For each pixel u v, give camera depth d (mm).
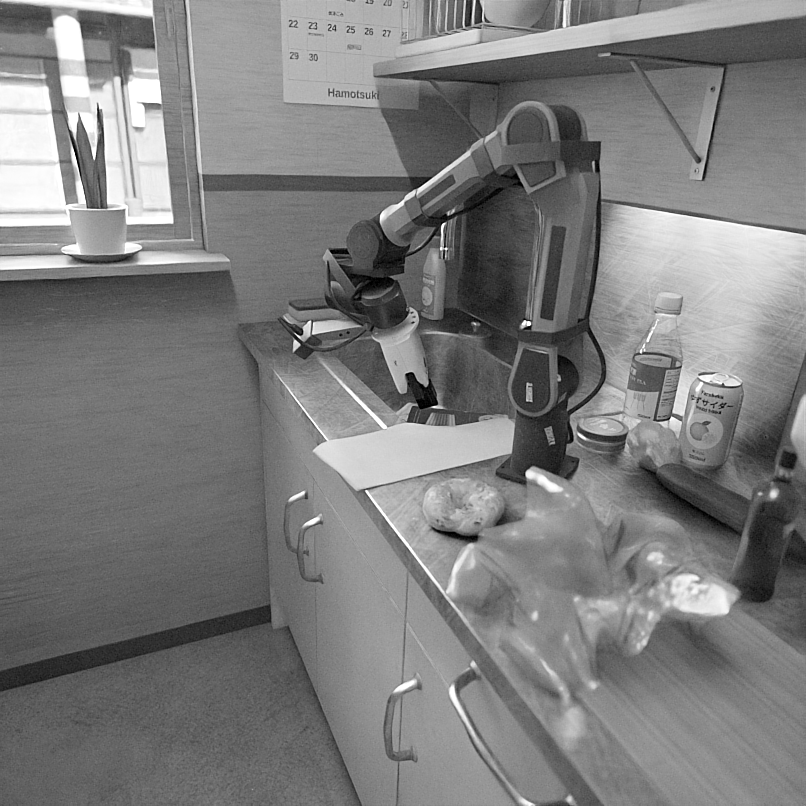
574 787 464
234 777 1369
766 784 446
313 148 1388
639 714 497
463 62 1032
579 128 721
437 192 800
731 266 925
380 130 1432
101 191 1230
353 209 1472
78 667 1609
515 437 830
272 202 1395
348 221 1478
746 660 553
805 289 832
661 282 1045
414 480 827
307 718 1512
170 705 1531
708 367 983
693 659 552
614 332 1157
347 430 956
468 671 666
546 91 1244
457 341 1417
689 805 430
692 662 549
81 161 1196
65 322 1316
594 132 1142
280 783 1360
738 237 909
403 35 1376
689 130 962
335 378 1151
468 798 734
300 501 1293
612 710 499
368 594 971
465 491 758
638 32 707
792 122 821
